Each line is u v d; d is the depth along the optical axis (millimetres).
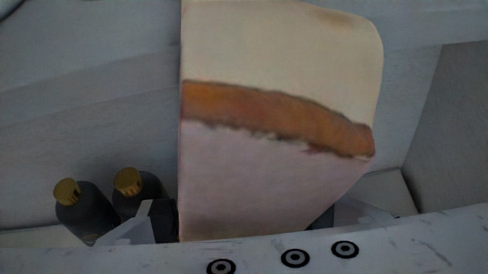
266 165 82
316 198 107
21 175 475
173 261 95
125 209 393
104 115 410
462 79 361
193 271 91
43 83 131
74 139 434
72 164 472
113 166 487
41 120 400
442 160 442
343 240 99
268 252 97
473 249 87
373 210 127
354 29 84
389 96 449
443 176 445
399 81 429
